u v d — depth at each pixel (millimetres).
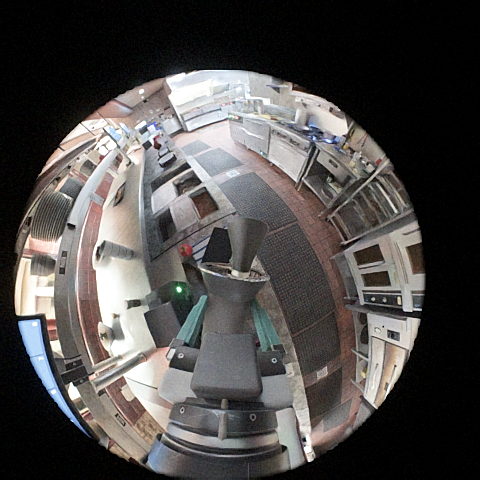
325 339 1040
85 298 1023
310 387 945
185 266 568
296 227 1304
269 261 1371
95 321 1062
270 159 1303
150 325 287
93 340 897
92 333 934
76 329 177
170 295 316
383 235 287
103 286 524
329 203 889
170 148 941
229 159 1710
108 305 490
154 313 286
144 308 401
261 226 57
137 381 396
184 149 2205
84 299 1002
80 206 206
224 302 145
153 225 732
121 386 851
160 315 280
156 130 1379
